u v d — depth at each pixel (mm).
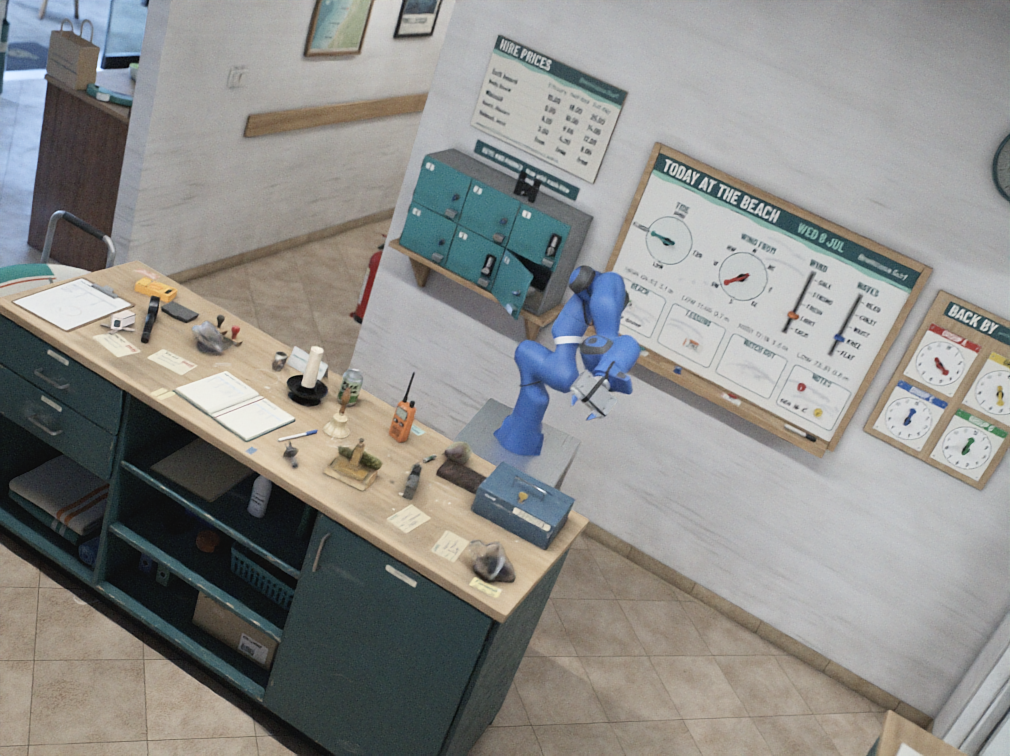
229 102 5384
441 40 7061
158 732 3235
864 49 3838
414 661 2992
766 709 4286
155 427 3387
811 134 4001
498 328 4818
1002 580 4186
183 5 4769
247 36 5266
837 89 3916
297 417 3288
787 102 4004
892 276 4007
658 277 4402
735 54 4033
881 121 3884
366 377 5214
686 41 4095
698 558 4729
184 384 3237
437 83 4592
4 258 5346
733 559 4657
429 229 4528
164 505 3590
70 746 3094
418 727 3060
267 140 5834
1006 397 3959
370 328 5118
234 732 3328
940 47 3733
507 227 4369
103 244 5319
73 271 4051
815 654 4616
